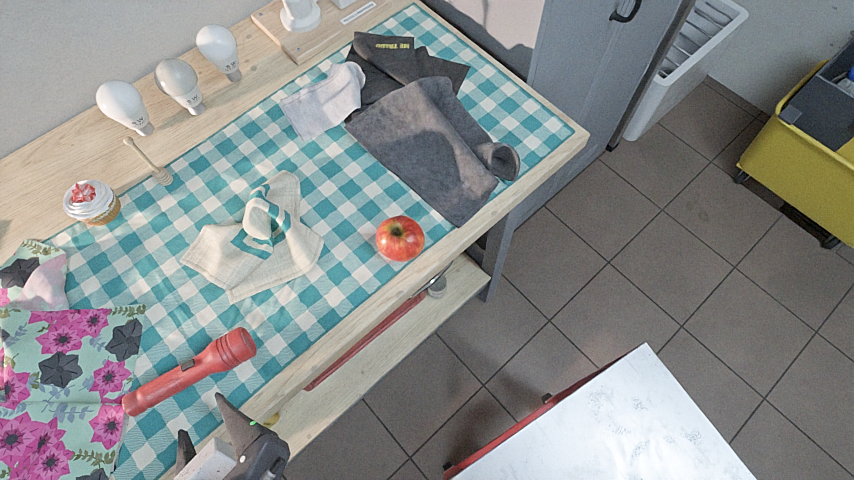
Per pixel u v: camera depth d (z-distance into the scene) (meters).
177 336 0.672
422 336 1.326
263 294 0.696
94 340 0.667
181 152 0.801
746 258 1.676
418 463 1.416
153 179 0.779
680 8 1.287
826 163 1.455
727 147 1.869
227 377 0.646
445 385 1.508
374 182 0.773
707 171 1.824
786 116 1.455
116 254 0.725
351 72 0.834
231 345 0.620
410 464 1.415
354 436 1.448
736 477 0.704
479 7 0.881
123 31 0.803
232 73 0.837
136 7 0.791
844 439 1.432
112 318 0.679
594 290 1.632
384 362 1.297
